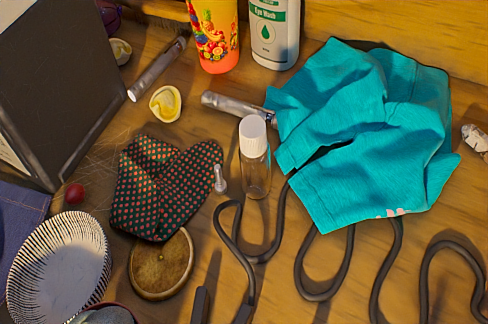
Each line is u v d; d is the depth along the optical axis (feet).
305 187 1.315
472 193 1.275
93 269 1.264
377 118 1.423
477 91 1.525
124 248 1.326
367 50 1.718
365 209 1.214
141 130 1.635
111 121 1.690
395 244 1.189
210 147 1.520
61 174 1.466
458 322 1.058
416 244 1.201
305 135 1.402
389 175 1.272
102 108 1.609
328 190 1.277
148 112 1.692
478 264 1.119
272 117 1.505
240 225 1.320
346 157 1.367
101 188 1.486
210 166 1.467
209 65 1.752
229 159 1.488
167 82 1.789
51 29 1.280
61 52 1.342
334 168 1.351
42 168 1.388
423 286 1.103
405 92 1.503
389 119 1.430
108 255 1.161
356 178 1.288
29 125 1.290
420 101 1.477
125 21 2.129
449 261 1.157
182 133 1.596
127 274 1.269
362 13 1.617
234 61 1.774
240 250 1.246
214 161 1.478
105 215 1.413
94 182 1.508
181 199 1.389
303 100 1.600
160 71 1.793
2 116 1.196
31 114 1.287
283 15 1.532
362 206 1.227
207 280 1.224
